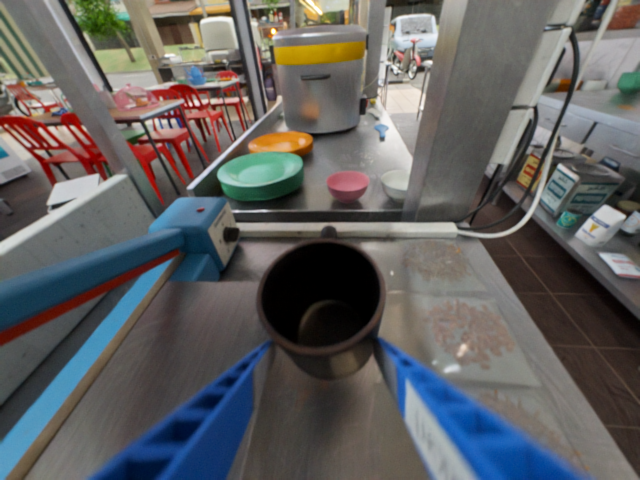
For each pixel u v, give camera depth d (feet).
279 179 2.072
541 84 1.082
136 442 0.205
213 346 0.774
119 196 1.295
